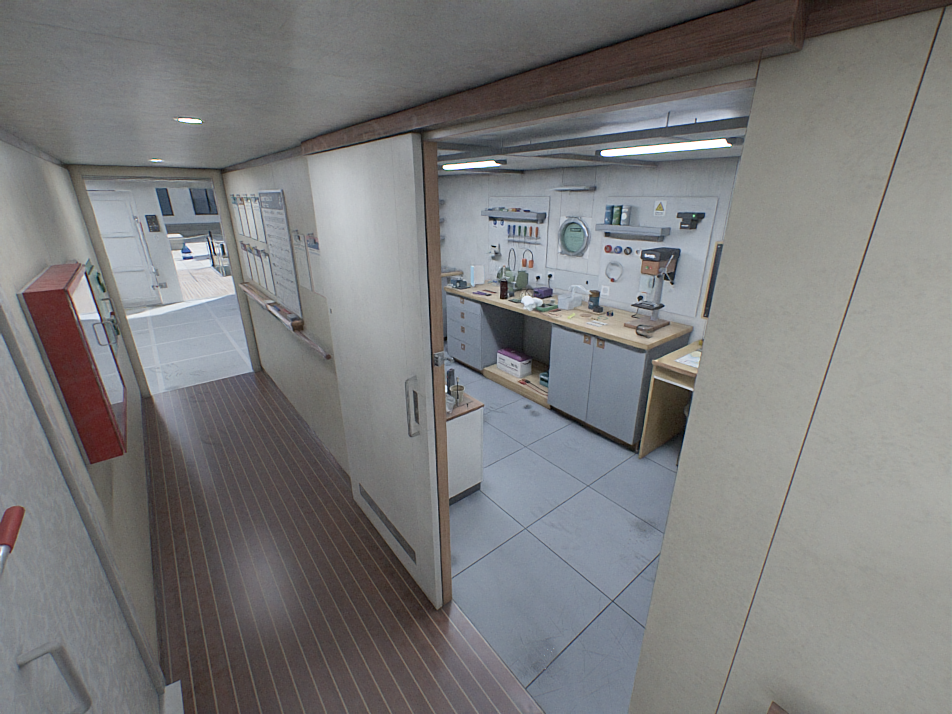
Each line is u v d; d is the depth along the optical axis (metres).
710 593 0.822
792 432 0.647
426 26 0.608
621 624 1.841
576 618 1.867
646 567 2.123
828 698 0.693
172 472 2.858
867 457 0.581
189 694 1.585
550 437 3.264
